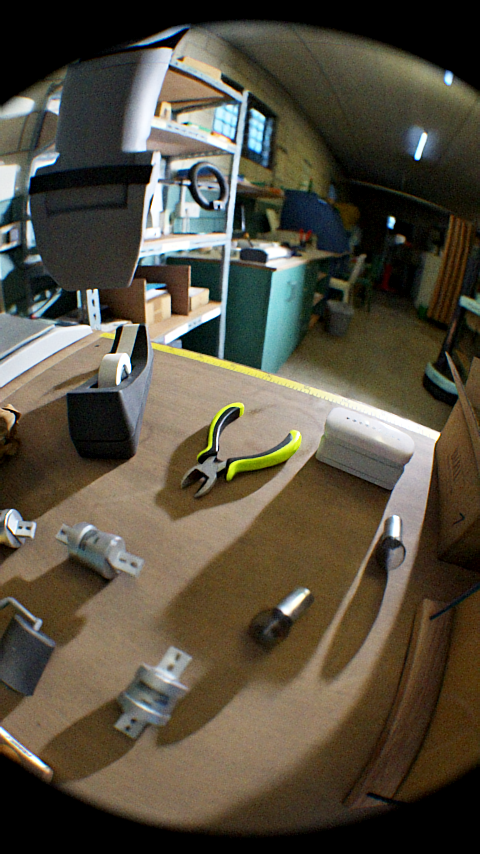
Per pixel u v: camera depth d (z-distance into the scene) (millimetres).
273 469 257
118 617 145
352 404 348
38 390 316
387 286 6306
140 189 124
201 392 337
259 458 248
